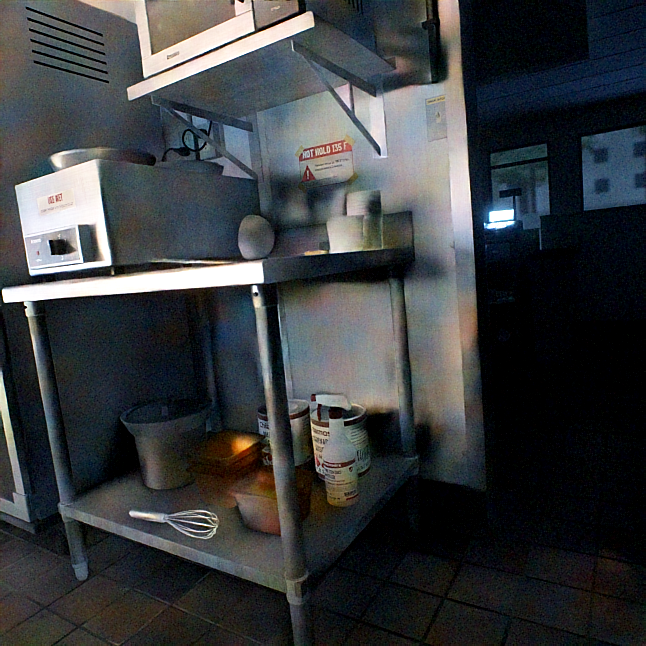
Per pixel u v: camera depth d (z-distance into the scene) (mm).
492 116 7459
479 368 1375
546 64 3835
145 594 1323
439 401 1460
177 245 1279
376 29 1380
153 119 1780
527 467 1840
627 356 3298
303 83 1407
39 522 1403
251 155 1670
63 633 1194
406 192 1411
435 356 1444
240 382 1870
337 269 1029
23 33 1392
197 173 1343
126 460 1664
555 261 3178
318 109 1515
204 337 1820
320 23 1055
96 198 1108
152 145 1775
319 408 1218
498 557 1330
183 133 1622
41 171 1434
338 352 1618
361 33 1284
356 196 1292
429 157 1360
